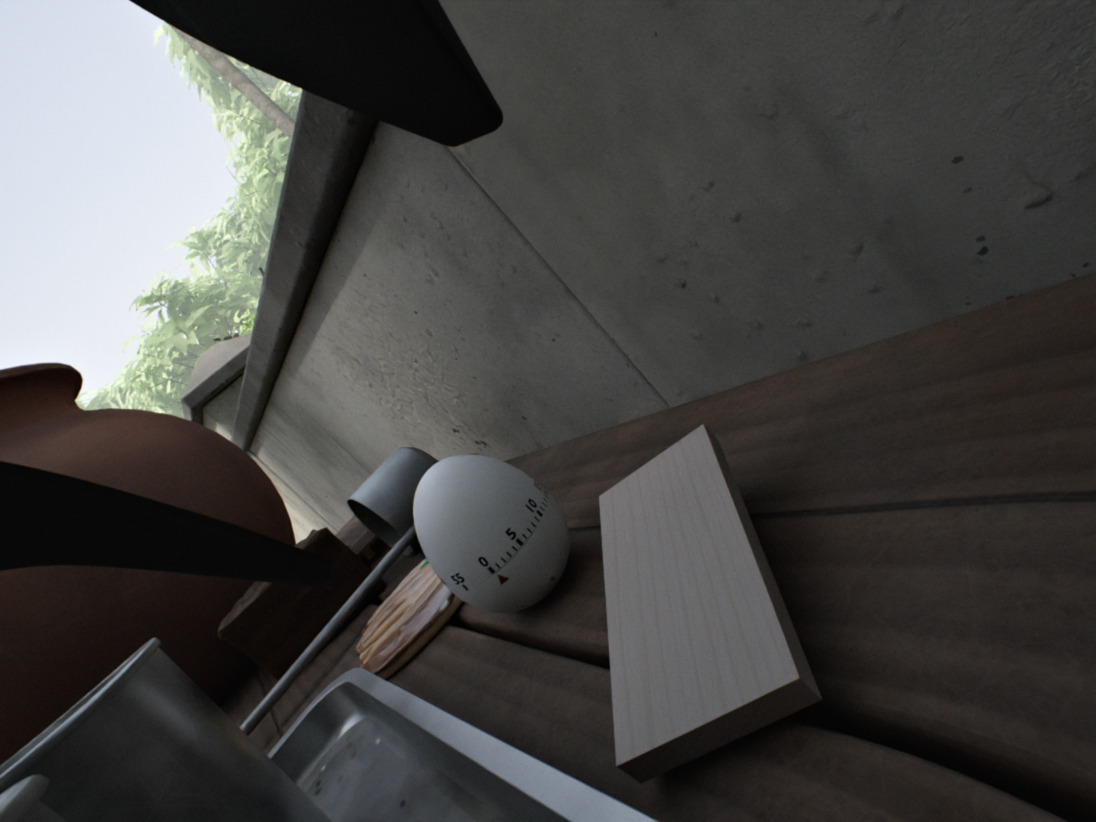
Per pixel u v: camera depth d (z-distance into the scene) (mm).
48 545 50
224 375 1749
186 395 1694
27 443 502
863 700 119
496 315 522
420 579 359
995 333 174
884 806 103
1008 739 100
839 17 235
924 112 240
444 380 674
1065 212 240
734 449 233
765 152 287
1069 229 243
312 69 100
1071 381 144
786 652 123
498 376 595
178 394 13426
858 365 215
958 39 223
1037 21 215
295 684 430
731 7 253
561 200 384
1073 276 252
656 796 136
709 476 182
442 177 439
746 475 213
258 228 14731
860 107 251
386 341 692
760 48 257
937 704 109
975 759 105
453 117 102
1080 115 223
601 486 301
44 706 454
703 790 129
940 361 183
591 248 398
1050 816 93
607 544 196
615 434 345
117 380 15475
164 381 13055
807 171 281
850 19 234
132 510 55
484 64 346
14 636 441
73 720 162
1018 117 229
